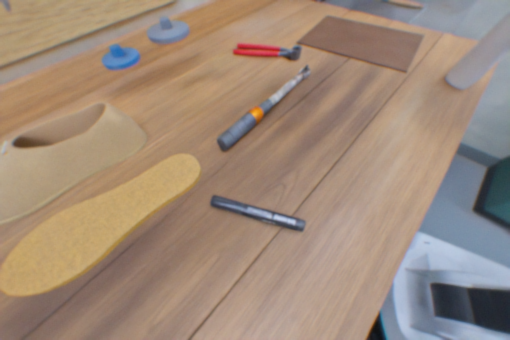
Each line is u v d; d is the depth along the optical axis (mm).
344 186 259
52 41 319
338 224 232
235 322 186
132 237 234
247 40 487
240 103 358
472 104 332
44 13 296
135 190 258
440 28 604
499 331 443
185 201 257
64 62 345
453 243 1059
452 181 1258
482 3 895
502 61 968
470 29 969
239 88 383
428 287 702
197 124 334
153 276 210
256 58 440
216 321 187
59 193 265
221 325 185
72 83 365
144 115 352
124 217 239
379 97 351
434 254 688
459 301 523
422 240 714
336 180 264
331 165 277
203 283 205
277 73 405
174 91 386
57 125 261
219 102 362
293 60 426
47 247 223
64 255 217
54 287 204
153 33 338
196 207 251
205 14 475
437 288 581
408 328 627
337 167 275
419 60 409
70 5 310
